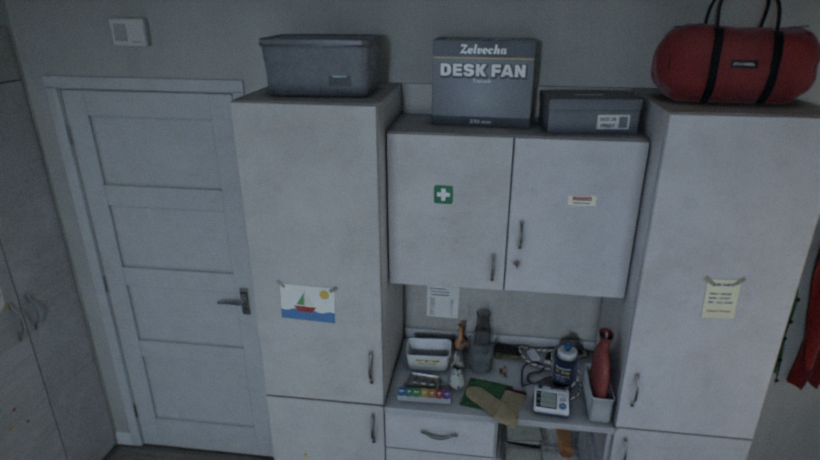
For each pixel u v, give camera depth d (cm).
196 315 294.1
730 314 196.2
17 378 258.7
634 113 198.1
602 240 207.0
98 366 312.8
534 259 213.5
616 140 193.4
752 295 192.6
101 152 265.0
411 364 252.2
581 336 266.3
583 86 224.0
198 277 283.2
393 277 224.4
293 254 210.0
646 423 218.2
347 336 221.0
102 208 275.0
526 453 257.4
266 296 218.8
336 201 199.5
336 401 234.8
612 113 198.3
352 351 223.4
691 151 177.0
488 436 230.7
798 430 271.2
